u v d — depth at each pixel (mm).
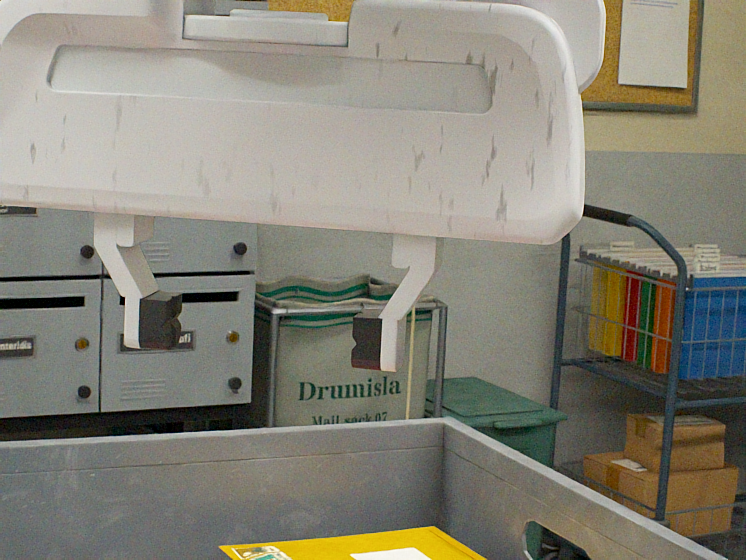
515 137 488
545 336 3992
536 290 3956
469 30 485
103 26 499
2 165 516
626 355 3776
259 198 504
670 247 3441
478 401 3546
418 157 493
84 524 1187
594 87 3920
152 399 3081
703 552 994
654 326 3641
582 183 500
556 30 483
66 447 1171
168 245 3044
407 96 494
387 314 512
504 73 485
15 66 508
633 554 1057
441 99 492
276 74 500
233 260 3113
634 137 4020
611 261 3753
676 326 3473
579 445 4101
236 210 506
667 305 3601
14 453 1154
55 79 512
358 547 1187
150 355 3064
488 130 489
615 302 3784
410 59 490
